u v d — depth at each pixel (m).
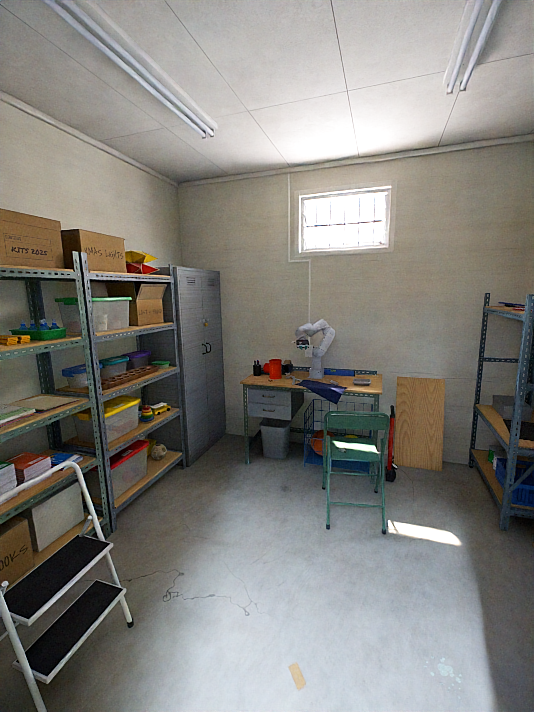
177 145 2.581
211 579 1.882
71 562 1.431
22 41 1.500
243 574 1.911
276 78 1.792
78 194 2.376
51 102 1.978
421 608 1.689
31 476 1.776
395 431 3.088
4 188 1.915
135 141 2.501
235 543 2.148
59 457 2.045
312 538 2.180
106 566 1.984
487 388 2.903
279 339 3.429
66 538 1.987
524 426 2.394
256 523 2.331
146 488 2.567
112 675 1.416
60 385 2.305
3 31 1.442
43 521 1.898
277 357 3.471
